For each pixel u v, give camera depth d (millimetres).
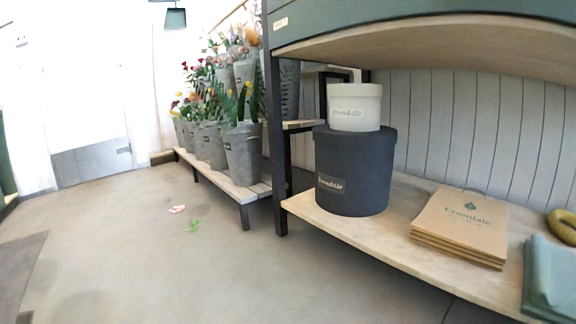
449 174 753
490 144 584
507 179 541
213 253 700
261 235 802
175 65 1783
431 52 441
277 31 536
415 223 467
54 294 370
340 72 964
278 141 684
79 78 1231
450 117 702
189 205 1057
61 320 297
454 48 358
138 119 1686
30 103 947
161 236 786
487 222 403
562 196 326
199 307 476
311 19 435
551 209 371
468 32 241
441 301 409
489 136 582
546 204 393
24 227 664
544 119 371
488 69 469
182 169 1670
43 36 831
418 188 752
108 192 1234
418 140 844
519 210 465
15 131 876
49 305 320
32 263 443
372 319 416
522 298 192
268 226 860
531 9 103
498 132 547
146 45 1556
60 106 1167
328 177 618
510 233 384
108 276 528
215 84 660
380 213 615
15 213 784
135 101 1631
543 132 384
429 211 510
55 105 1130
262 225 869
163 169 1700
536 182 432
